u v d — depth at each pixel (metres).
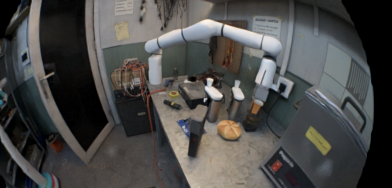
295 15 0.256
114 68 1.258
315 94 0.147
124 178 1.015
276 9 0.338
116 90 1.085
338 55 0.120
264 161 0.310
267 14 0.407
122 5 0.872
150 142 1.457
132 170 1.109
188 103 0.633
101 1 0.732
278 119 0.539
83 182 0.846
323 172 0.102
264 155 0.381
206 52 1.087
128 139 1.468
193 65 1.400
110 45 1.090
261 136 0.467
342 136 0.067
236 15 0.613
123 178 1.013
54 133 1.057
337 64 0.142
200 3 0.912
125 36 1.103
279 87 0.453
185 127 0.509
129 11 0.948
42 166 0.728
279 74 0.484
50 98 0.578
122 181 0.982
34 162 0.573
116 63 1.237
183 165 0.368
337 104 0.102
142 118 1.423
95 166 1.058
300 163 0.181
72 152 1.126
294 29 0.304
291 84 0.400
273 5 0.339
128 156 1.253
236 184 0.301
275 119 0.560
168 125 0.527
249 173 0.327
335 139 0.087
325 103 0.119
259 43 0.359
